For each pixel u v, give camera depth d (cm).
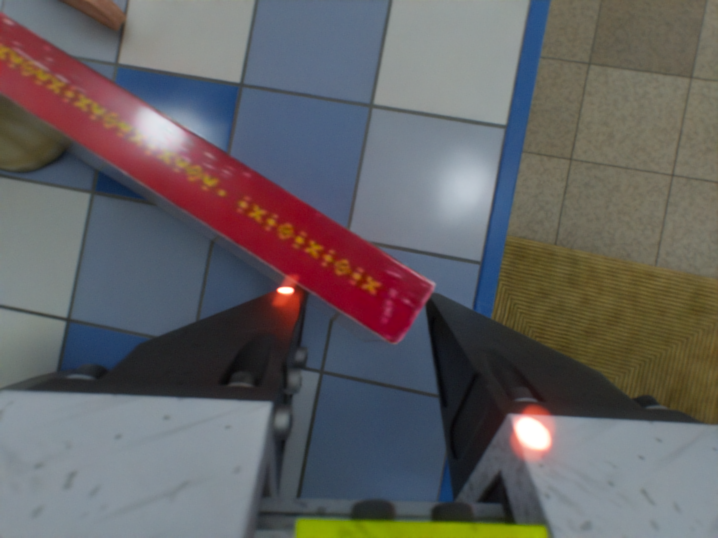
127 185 21.1
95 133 8.9
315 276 8.5
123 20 22.7
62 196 23.8
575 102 93.8
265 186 8.6
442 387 10.6
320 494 22.5
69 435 5.4
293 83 22.9
